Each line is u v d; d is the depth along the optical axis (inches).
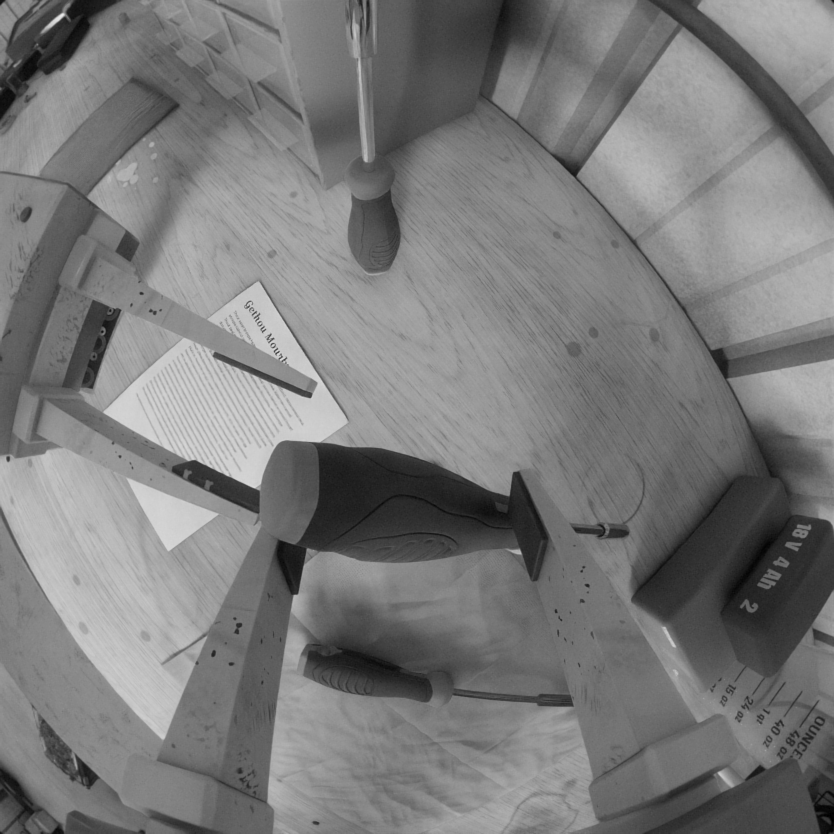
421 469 4.35
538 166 11.32
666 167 8.10
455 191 11.11
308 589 10.32
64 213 3.37
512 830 10.27
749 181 6.05
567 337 11.10
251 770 2.07
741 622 7.13
